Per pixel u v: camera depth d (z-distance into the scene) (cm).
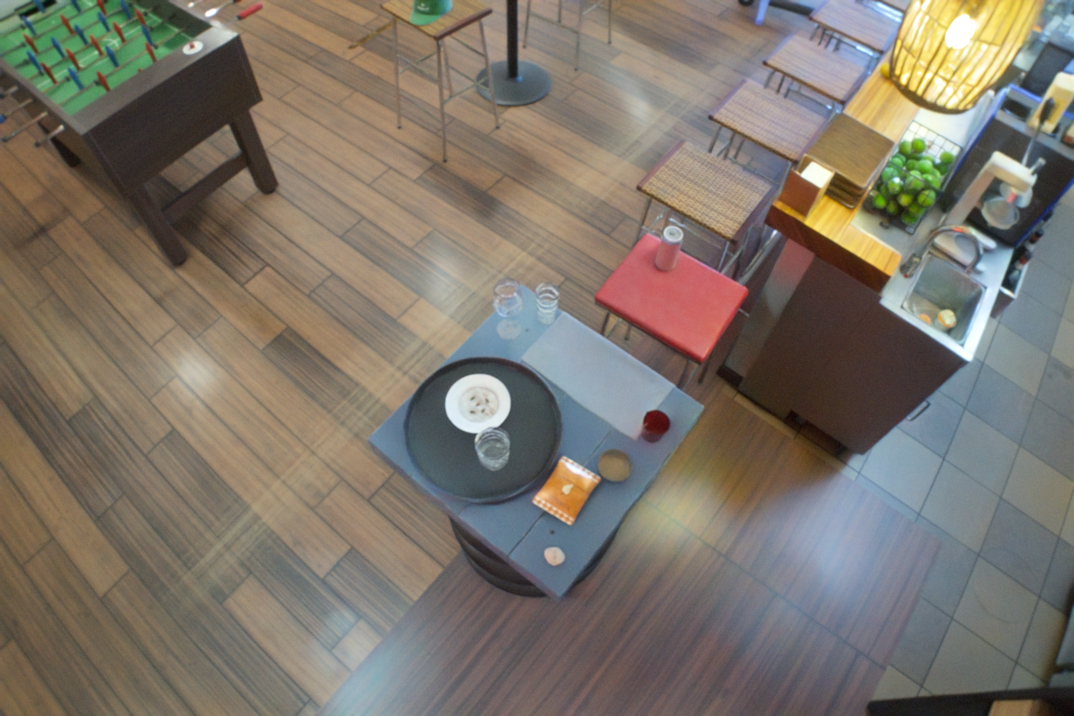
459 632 222.1
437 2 276.5
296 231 312.1
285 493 245.8
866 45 295.8
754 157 346.3
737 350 258.3
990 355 285.5
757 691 212.7
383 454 162.2
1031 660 215.7
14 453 248.5
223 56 243.7
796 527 243.4
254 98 268.9
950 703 163.1
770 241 291.0
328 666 214.1
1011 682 211.8
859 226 189.9
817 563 236.2
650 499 248.8
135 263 301.2
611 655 219.2
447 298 293.6
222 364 273.8
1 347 274.9
